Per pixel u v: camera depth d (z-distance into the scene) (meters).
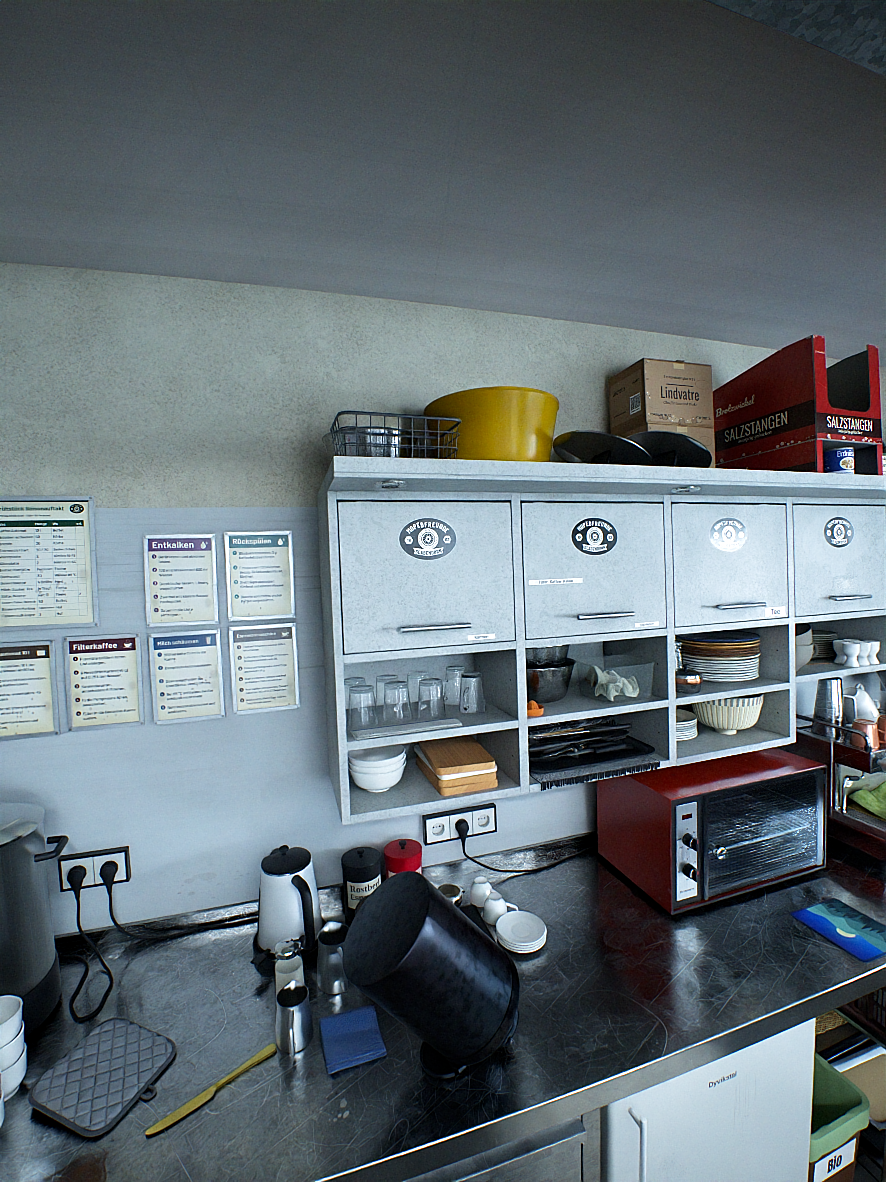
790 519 1.496
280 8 0.667
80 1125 0.794
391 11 0.679
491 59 0.755
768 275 1.370
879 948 1.123
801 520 1.510
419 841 1.493
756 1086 1.032
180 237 1.136
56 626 1.214
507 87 0.803
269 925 1.176
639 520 1.342
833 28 0.479
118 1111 0.822
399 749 1.317
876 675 2.044
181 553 1.296
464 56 0.749
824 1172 1.173
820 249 1.252
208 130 0.858
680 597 1.384
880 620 1.650
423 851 1.497
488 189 1.032
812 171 0.990
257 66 0.749
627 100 0.830
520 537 1.244
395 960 0.803
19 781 1.203
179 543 1.294
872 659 1.639
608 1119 0.934
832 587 1.552
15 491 1.194
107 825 1.259
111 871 1.223
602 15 0.691
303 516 1.388
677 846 1.280
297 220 1.102
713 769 1.437
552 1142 0.842
